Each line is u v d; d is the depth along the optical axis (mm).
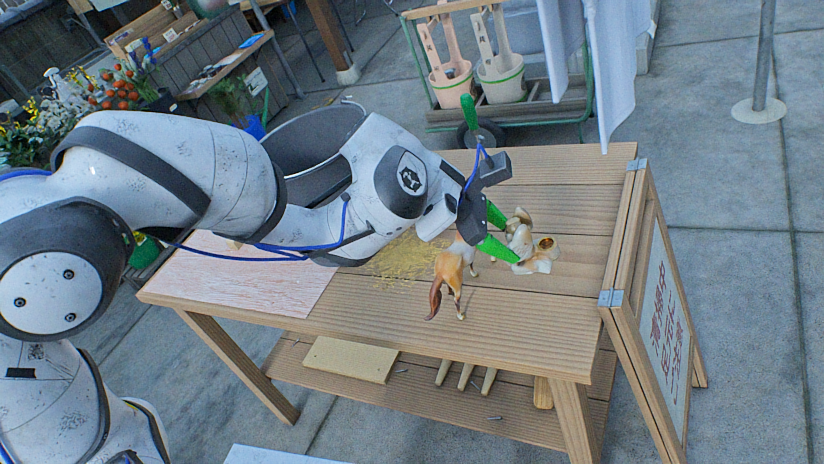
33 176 452
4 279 352
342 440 1728
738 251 1745
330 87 4187
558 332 856
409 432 1667
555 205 1088
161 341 2463
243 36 3752
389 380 1523
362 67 4279
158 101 2949
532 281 956
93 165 418
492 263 1025
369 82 3982
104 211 406
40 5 4326
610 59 383
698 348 1366
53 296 368
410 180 656
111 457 555
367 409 1786
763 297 1590
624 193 1003
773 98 2254
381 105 3594
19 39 4264
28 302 360
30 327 371
